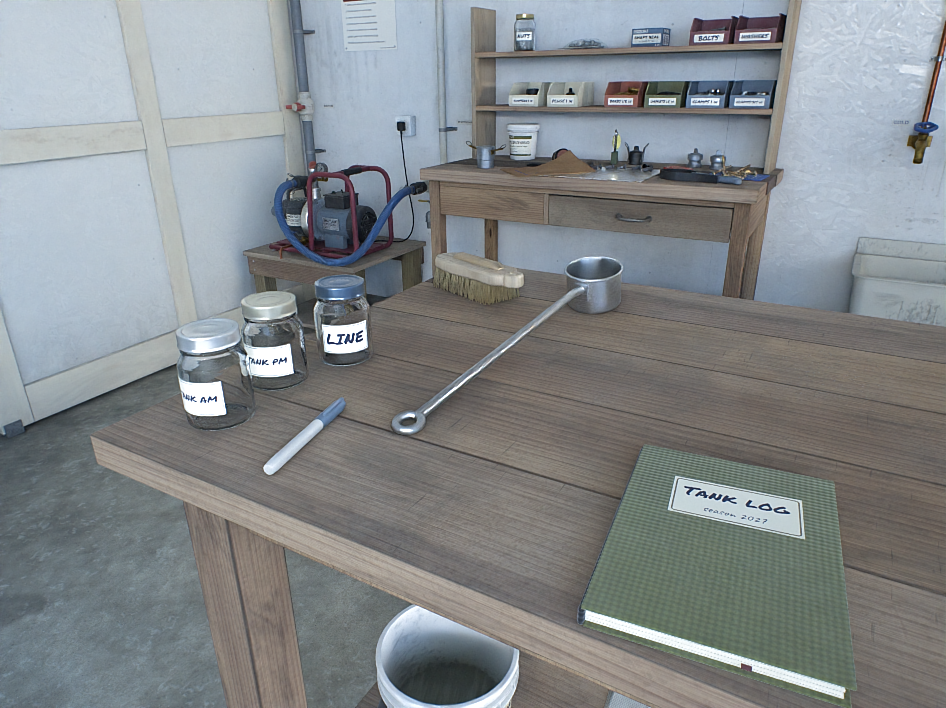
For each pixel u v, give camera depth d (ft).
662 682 1.298
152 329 9.324
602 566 1.468
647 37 7.487
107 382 8.801
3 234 7.466
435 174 7.959
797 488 1.733
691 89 7.483
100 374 8.695
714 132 7.888
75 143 7.897
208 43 9.280
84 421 8.166
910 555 1.565
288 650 2.633
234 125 9.818
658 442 2.060
